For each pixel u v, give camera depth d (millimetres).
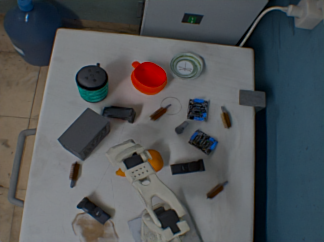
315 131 857
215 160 957
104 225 875
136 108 974
